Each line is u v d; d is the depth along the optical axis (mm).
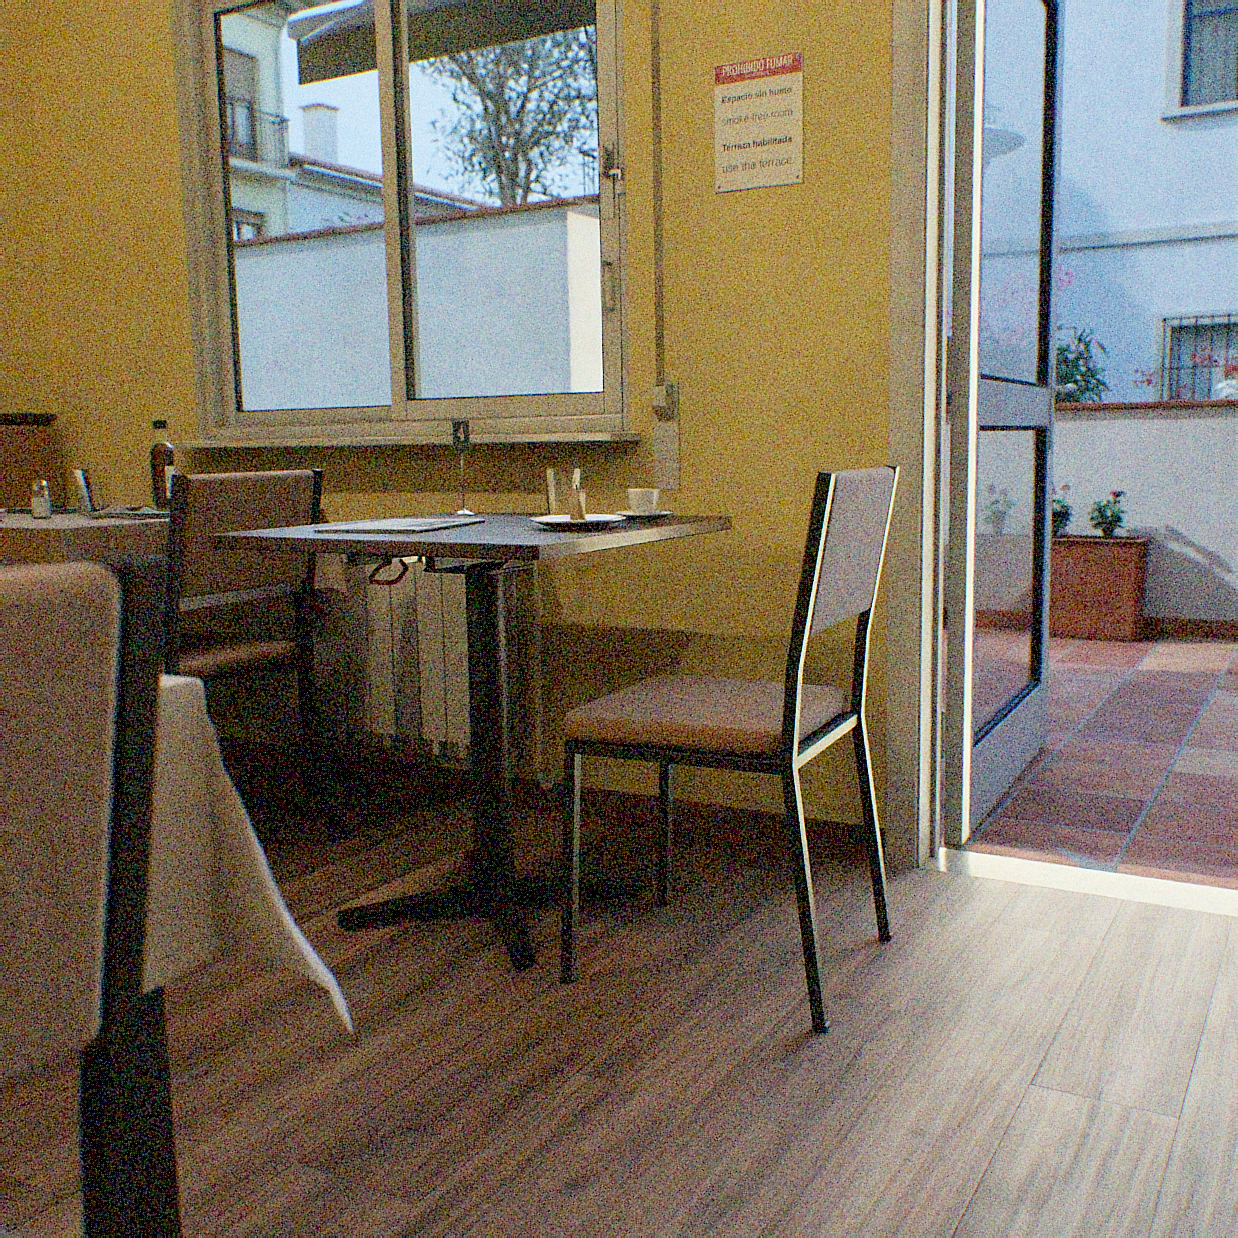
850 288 2596
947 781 2787
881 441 2603
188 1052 1917
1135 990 2071
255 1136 1680
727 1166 1591
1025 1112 1705
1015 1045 1893
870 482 2032
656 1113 1719
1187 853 2739
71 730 585
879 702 2675
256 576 2712
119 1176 672
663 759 2010
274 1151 1644
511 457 3061
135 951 653
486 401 3121
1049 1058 1851
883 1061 1851
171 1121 863
